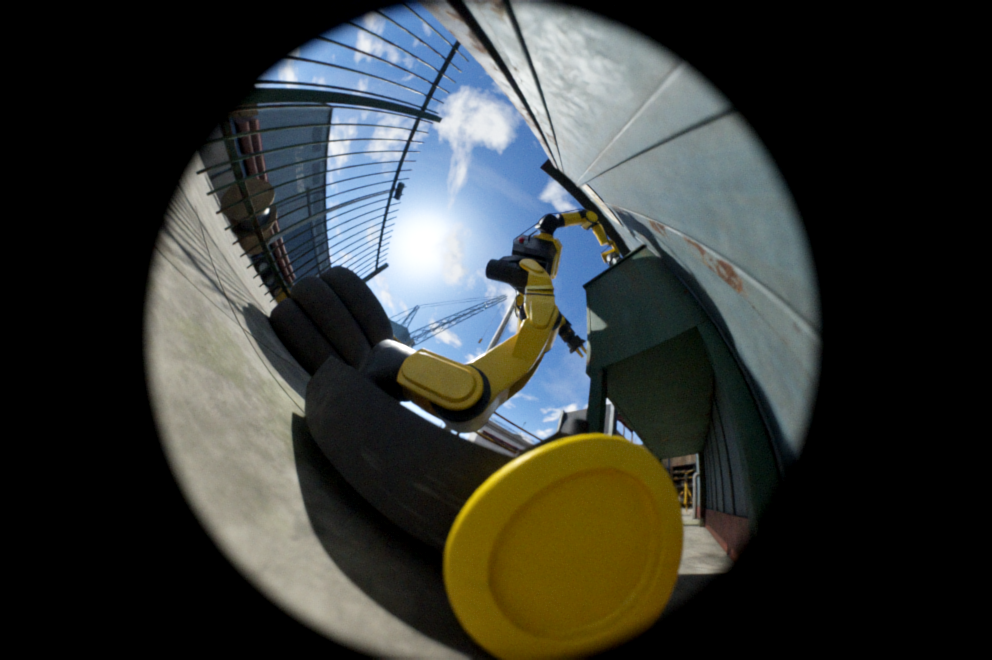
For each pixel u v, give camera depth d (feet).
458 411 1.128
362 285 3.728
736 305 0.274
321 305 2.834
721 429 0.591
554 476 0.308
